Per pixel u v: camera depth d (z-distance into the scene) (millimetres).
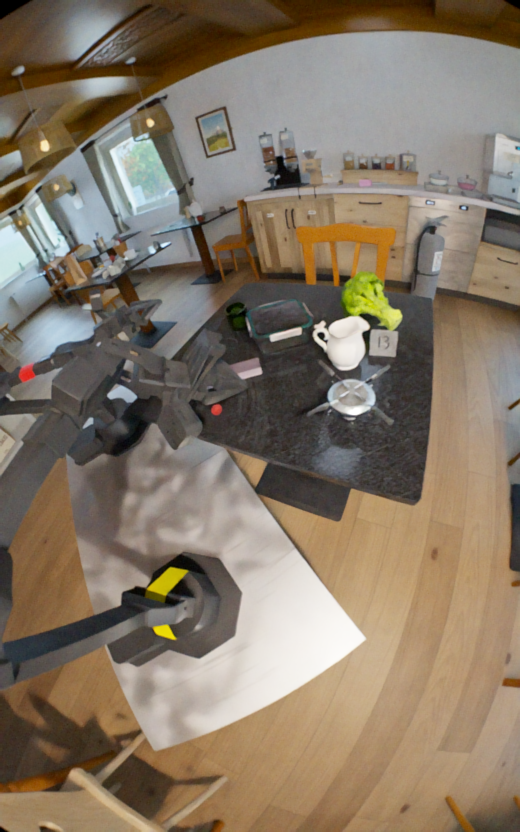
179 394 337
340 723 605
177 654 396
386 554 968
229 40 966
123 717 662
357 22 608
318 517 1122
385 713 595
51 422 206
